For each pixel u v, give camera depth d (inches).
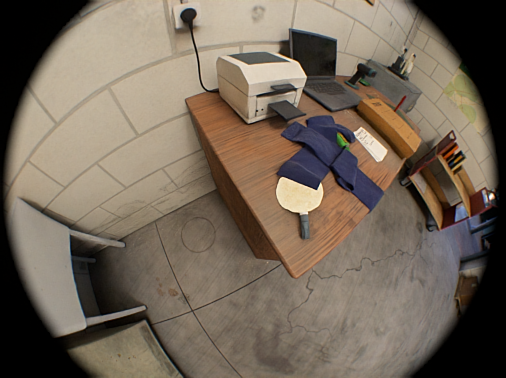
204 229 37.72
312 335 24.83
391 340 18.87
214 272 32.77
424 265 30.04
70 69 4.65
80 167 13.38
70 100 6.94
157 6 5.58
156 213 35.68
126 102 12.57
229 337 24.88
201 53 13.00
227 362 21.02
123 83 10.54
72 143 10.35
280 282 32.12
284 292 30.90
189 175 31.70
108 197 21.31
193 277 31.76
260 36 13.83
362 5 9.31
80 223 19.54
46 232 9.05
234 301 29.62
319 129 13.75
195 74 15.11
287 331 25.84
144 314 25.03
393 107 21.82
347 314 26.81
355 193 10.77
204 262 33.77
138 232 35.74
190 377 17.03
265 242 13.08
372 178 11.72
